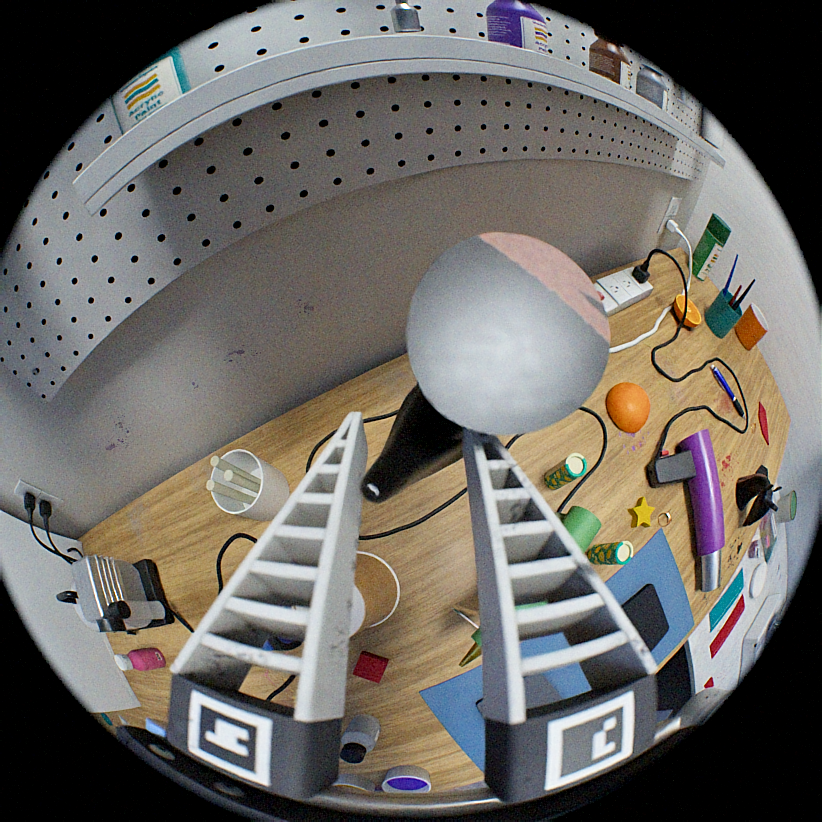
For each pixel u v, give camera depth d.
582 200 0.311
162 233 0.141
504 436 0.370
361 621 0.210
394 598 0.297
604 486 0.331
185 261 0.170
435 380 0.077
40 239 0.058
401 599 0.306
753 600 0.253
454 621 0.291
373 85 0.117
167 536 0.347
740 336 0.386
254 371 0.336
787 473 0.315
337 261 0.270
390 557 0.326
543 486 0.341
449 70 0.064
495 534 0.065
